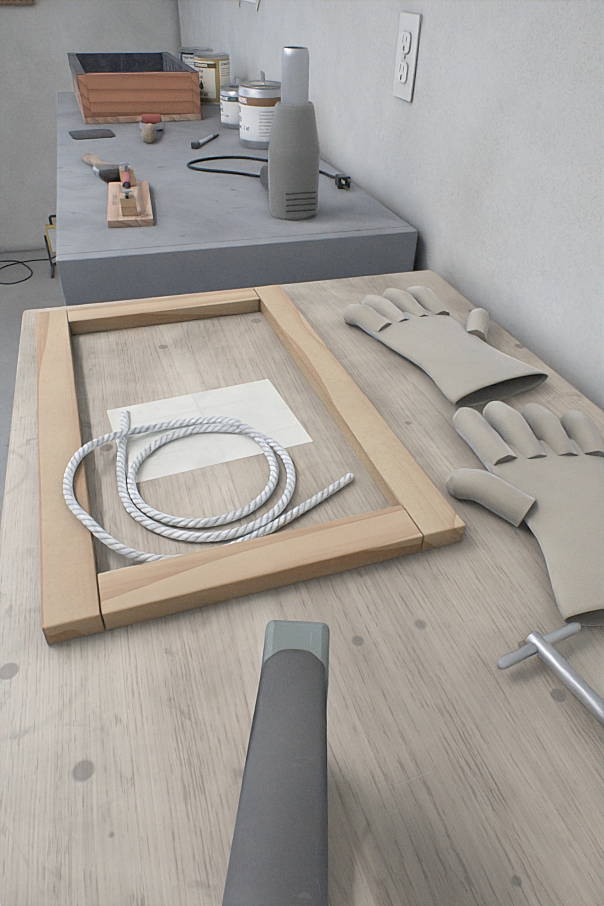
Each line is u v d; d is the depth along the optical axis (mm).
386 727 383
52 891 312
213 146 1438
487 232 855
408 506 514
